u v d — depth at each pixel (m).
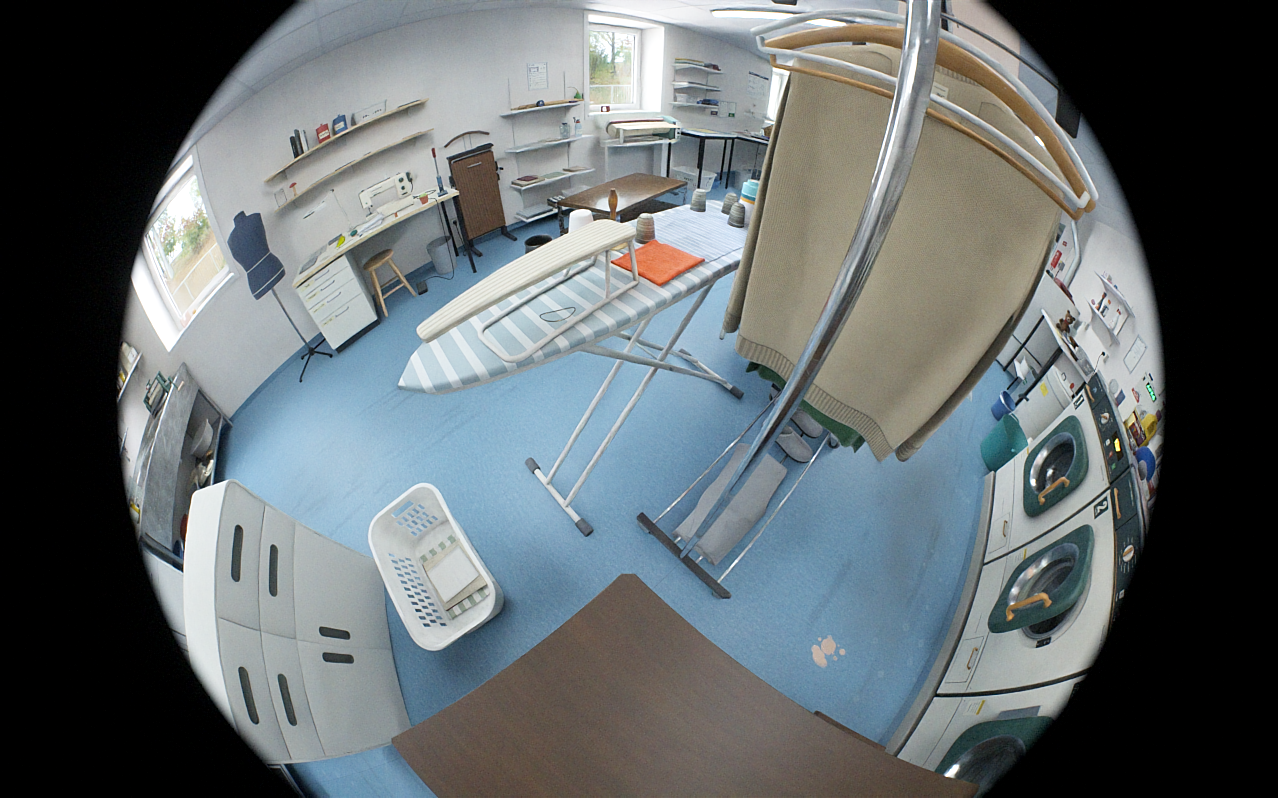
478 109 1.824
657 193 2.426
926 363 0.398
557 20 1.496
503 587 1.056
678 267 0.728
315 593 0.547
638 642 0.399
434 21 0.887
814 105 0.292
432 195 1.860
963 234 0.243
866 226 0.175
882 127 0.243
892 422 0.499
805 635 0.943
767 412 1.607
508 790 0.203
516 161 2.461
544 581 1.089
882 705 0.661
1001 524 0.860
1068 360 1.112
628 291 0.681
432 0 0.584
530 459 1.367
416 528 1.157
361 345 1.887
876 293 0.404
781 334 0.620
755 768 0.245
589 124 2.655
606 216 2.721
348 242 1.477
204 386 0.924
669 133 3.040
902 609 0.935
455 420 1.521
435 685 0.746
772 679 0.843
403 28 0.767
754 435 1.521
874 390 0.506
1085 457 0.367
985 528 0.977
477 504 1.261
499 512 1.249
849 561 1.118
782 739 0.276
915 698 0.597
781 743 0.271
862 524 1.219
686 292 0.716
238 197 0.635
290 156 0.863
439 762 0.209
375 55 0.808
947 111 0.151
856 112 0.257
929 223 0.277
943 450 1.447
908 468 1.386
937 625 0.835
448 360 0.549
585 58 1.994
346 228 1.668
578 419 1.554
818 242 0.446
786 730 0.286
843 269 0.213
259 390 1.546
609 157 2.980
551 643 0.390
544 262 0.530
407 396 1.604
